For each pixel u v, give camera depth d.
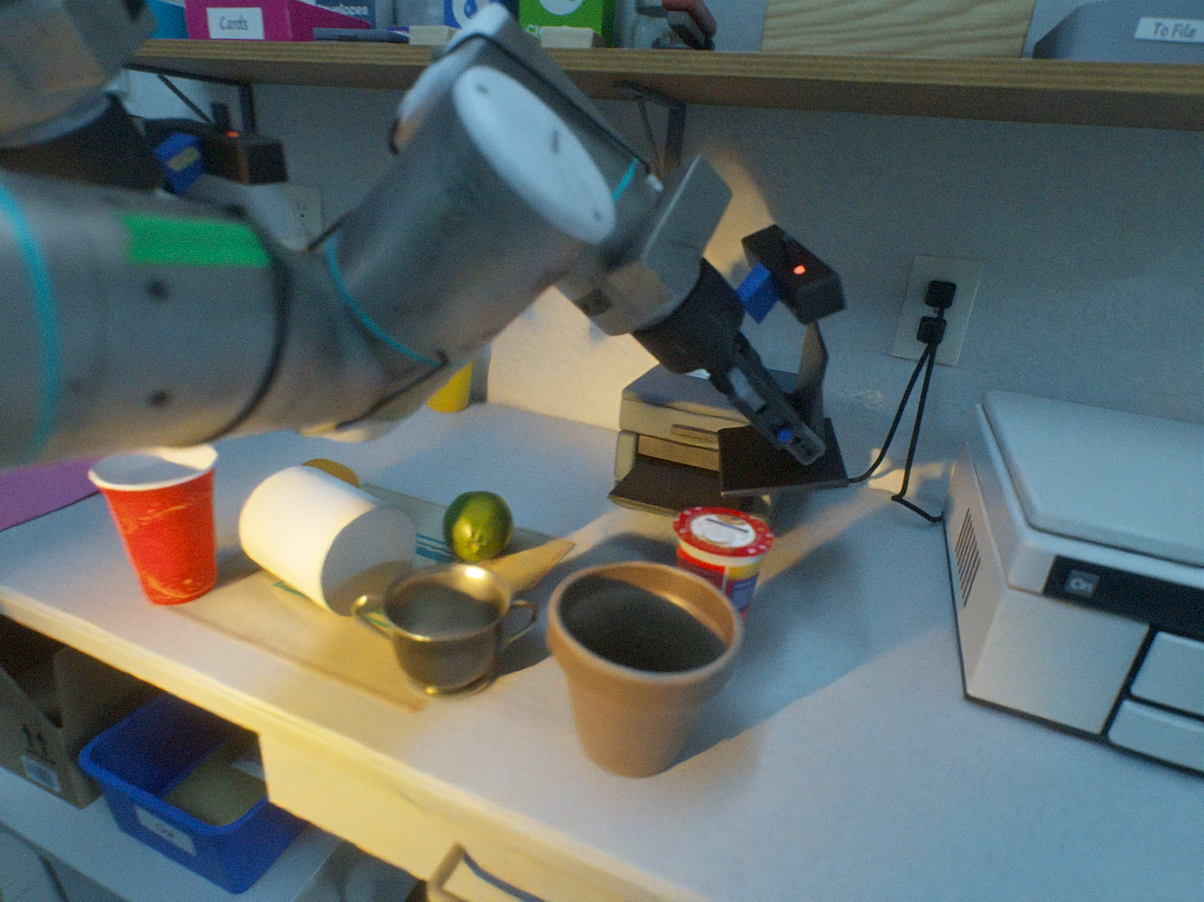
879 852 0.376
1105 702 0.448
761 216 0.789
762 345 0.837
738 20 0.733
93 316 0.221
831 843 0.378
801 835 0.382
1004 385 0.750
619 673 0.349
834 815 0.396
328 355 0.321
